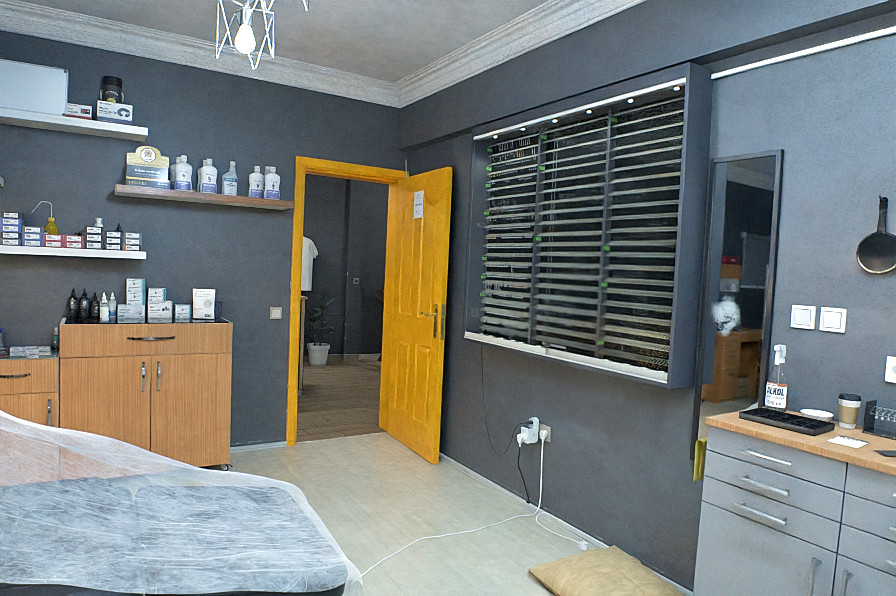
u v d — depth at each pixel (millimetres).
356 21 3190
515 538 2871
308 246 7374
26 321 3253
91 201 3390
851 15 1813
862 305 1842
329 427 4667
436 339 3878
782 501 1663
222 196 3574
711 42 2213
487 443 3591
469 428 3761
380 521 2993
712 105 2313
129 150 3480
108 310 3185
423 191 4083
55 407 3031
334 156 4193
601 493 2792
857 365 1852
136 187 3312
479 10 2982
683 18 2321
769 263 2089
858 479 1492
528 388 3268
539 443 3182
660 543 2495
